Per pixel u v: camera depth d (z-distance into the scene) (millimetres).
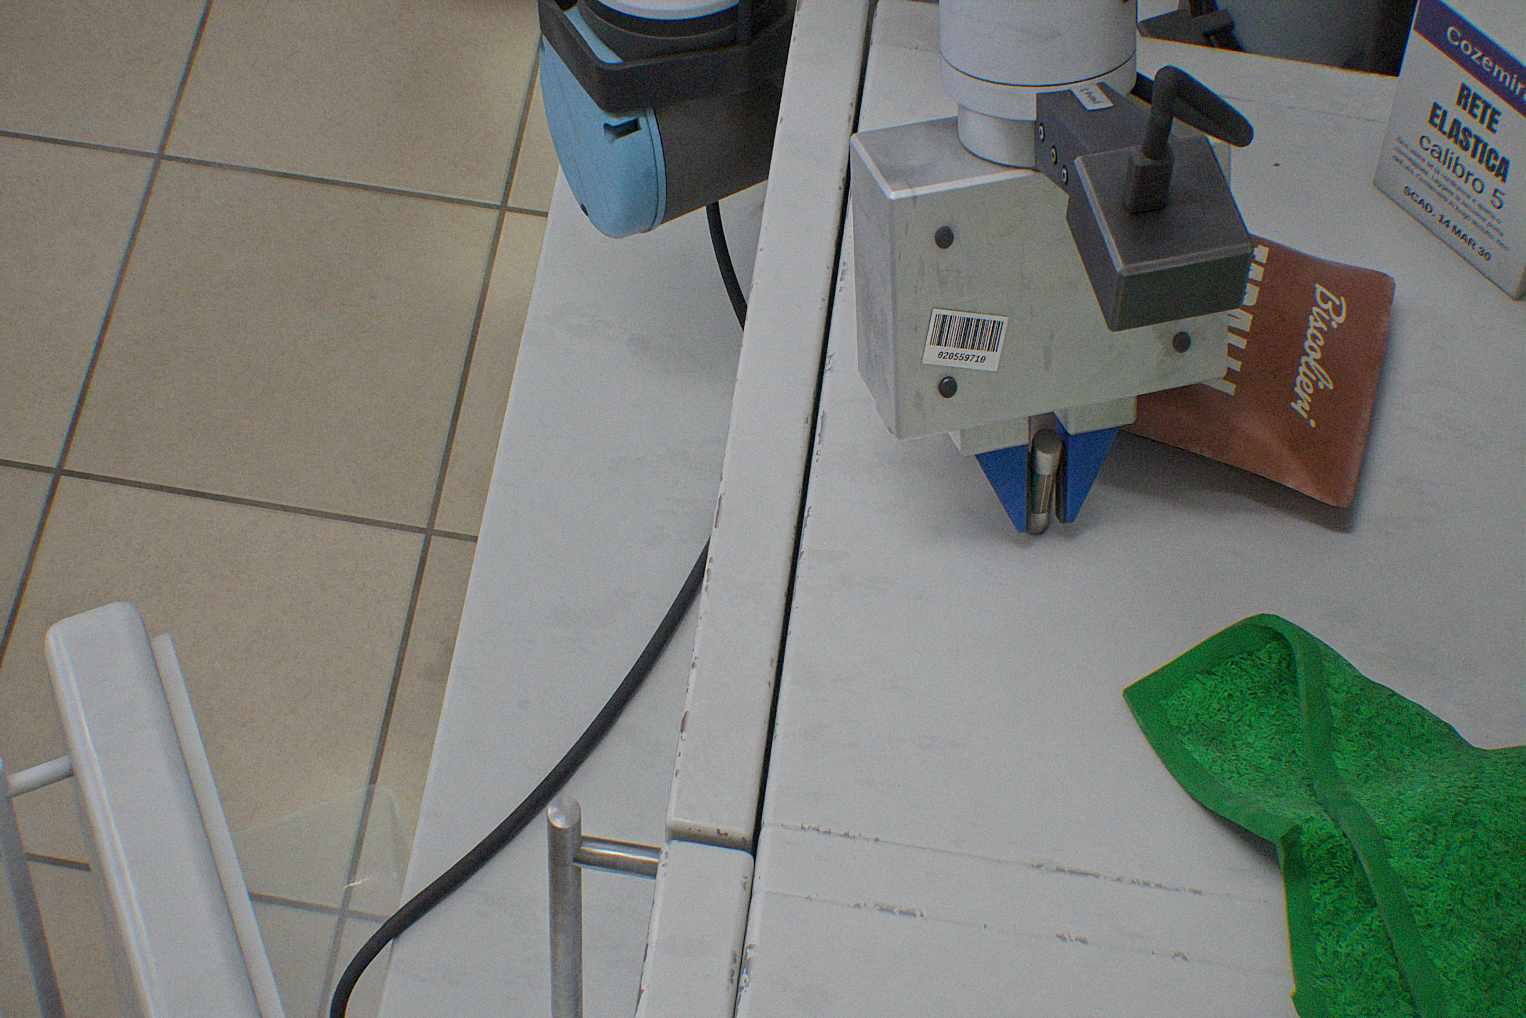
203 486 2488
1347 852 912
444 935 1219
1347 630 988
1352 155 1111
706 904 920
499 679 1291
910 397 937
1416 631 989
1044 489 987
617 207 1245
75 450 2503
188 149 2702
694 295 1420
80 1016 2205
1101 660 976
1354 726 940
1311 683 938
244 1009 1315
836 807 940
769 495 1010
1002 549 1000
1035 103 901
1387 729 944
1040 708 964
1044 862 932
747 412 1030
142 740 1390
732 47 1214
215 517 2470
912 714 961
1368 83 1133
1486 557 1007
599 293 1418
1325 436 1007
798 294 1062
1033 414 952
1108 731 961
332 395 2549
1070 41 893
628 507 1347
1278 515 1013
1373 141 1116
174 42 2778
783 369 1042
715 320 1411
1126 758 955
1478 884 896
